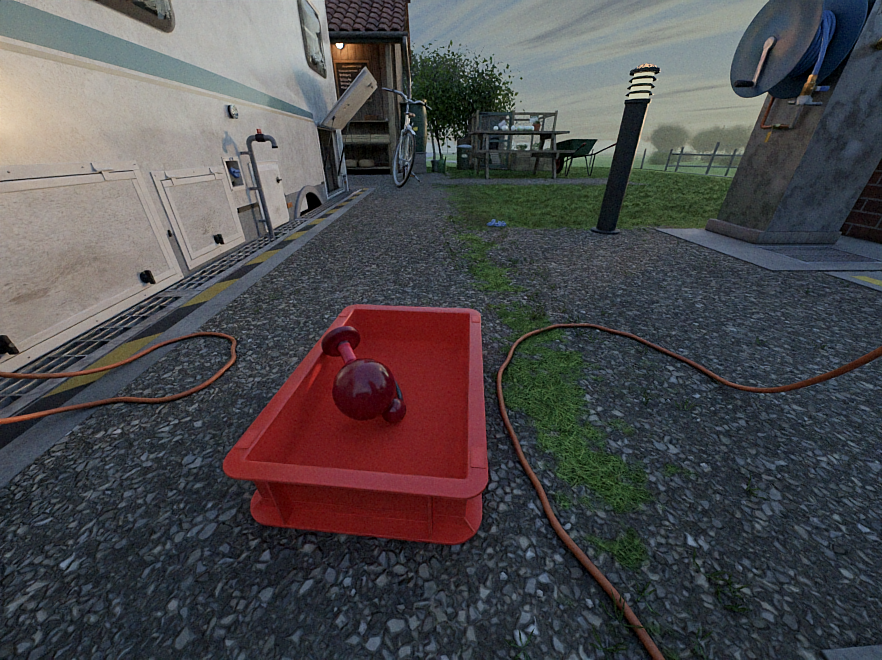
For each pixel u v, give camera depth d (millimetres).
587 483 488
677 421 598
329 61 3419
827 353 795
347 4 6080
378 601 361
